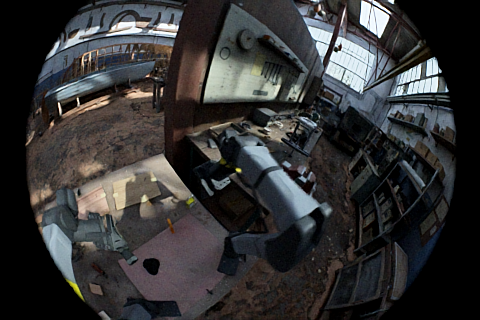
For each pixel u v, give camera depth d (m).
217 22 0.525
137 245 0.327
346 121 4.305
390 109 2.616
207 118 1.011
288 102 2.121
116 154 1.429
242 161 0.282
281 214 0.192
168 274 0.294
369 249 1.017
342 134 5.141
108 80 2.145
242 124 1.280
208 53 0.651
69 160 0.834
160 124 2.364
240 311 0.567
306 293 0.741
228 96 1.003
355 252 1.168
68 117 1.273
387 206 1.146
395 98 1.669
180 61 0.545
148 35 4.857
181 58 0.536
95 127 1.586
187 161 1.074
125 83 3.146
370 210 1.548
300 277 0.918
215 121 1.105
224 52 0.701
